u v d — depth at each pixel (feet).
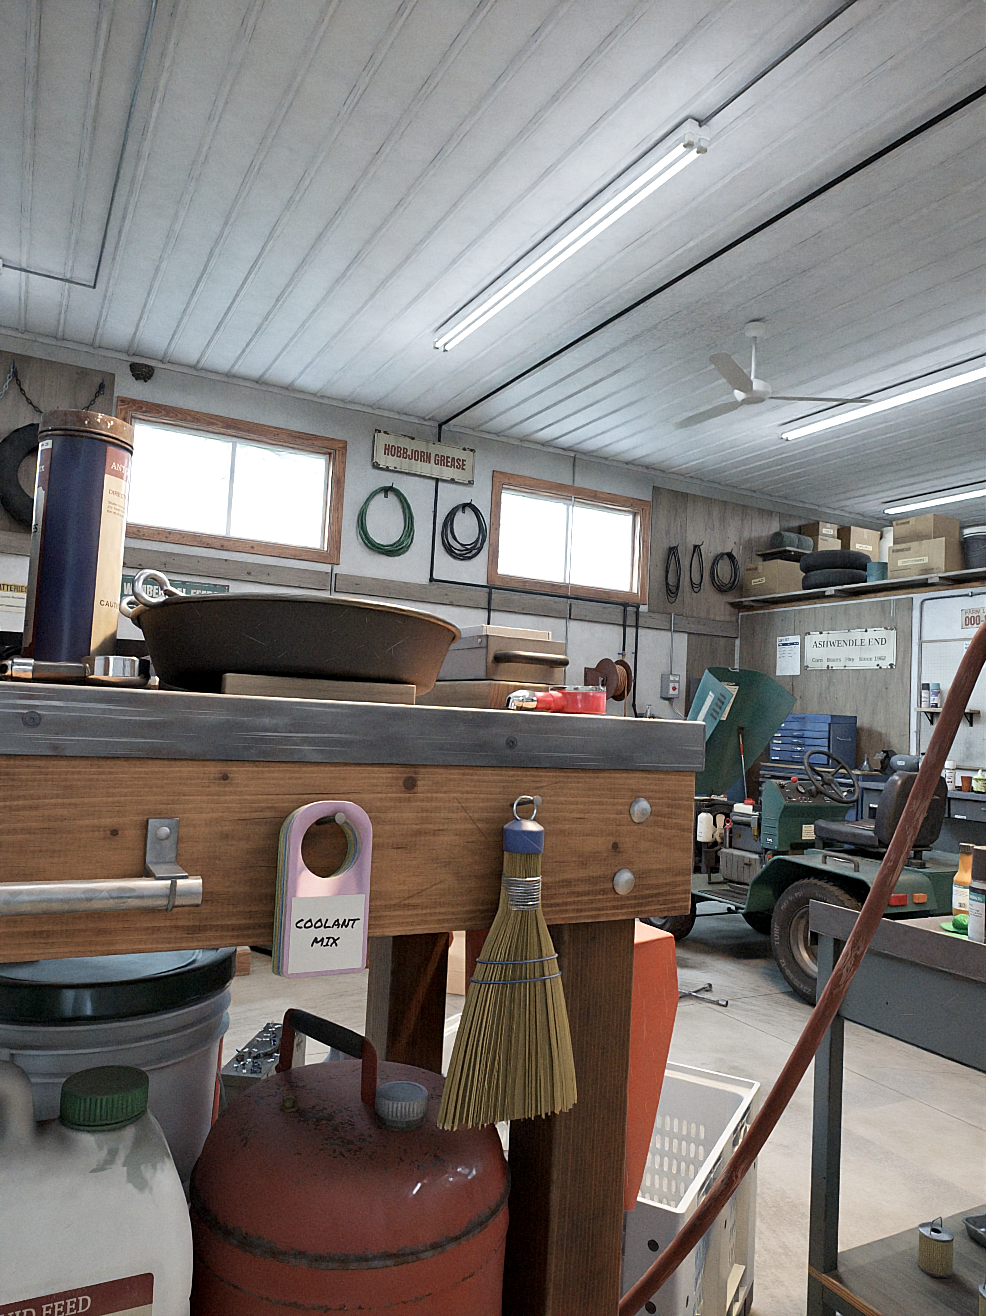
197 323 18.923
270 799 2.328
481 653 3.695
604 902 2.805
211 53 11.012
